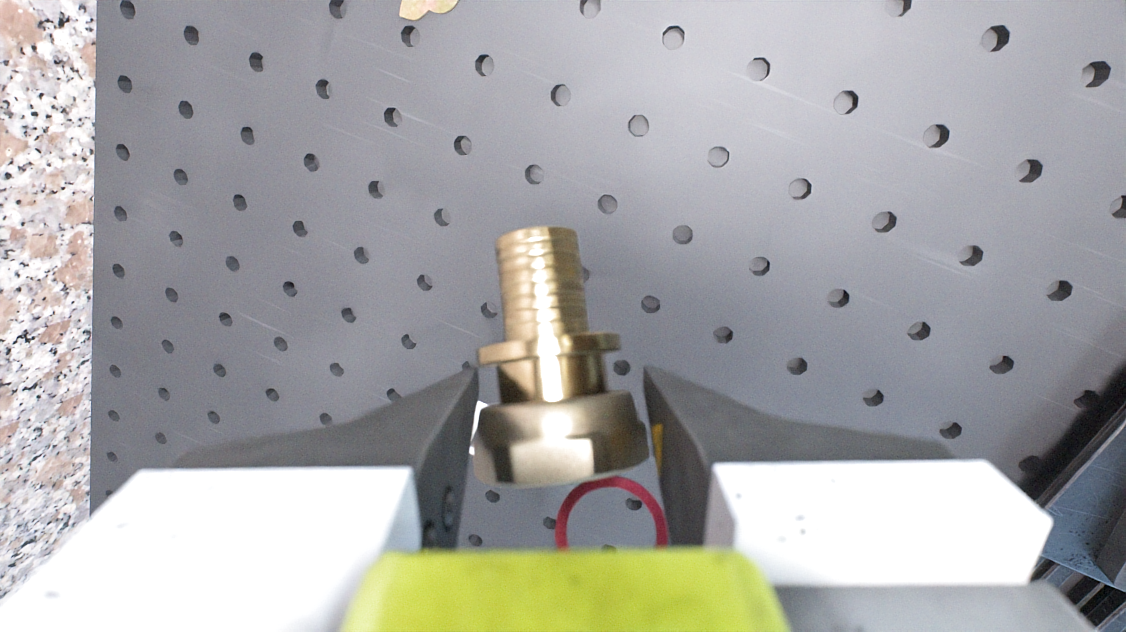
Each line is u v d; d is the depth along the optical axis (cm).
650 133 33.2
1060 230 30.2
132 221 43.8
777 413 37.2
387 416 10.0
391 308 41.1
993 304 32.1
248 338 45.1
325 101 37.0
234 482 7.4
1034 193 29.9
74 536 6.5
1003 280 31.6
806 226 33.0
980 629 6.4
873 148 30.9
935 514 6.7
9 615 5.6
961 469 7.5
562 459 11.4
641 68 32.2
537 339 11.9
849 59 29.8
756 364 36.4
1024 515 6.7
